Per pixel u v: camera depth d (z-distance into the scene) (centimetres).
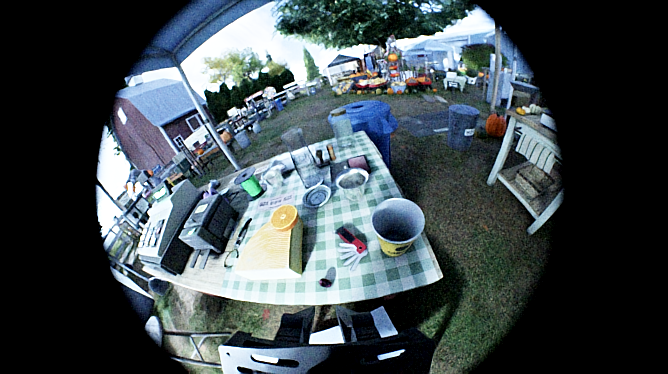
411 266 25.6
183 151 337.1
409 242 20.9
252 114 829.2
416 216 24.2
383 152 133.7
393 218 29.2
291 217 32.5
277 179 55.9
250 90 1143.2
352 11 380.6
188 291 104.5
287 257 28.5
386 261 28.2
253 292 29.7
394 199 26.2
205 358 52.5
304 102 787.3
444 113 235.9
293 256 30.6
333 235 36.9
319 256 33.5
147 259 33.6
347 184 45.0
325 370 5.2
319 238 37.3
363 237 34.1
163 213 43.1
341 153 65.5
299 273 30.1
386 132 117.0
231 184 78.5
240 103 1206.0
